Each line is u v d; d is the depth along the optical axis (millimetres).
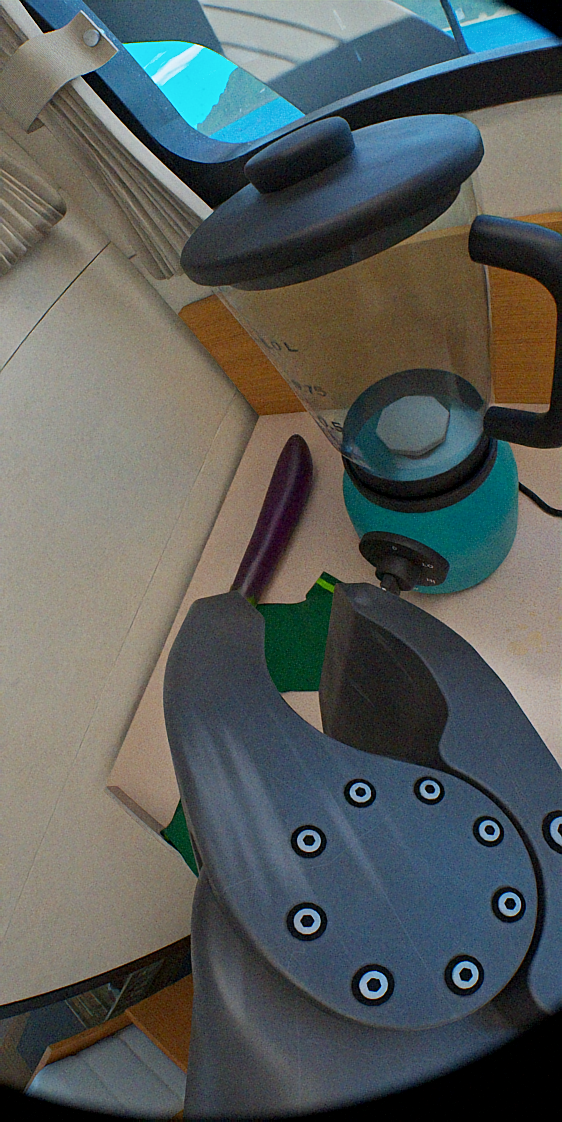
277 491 413
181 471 483
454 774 53
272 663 365
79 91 177
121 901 459
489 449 212
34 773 355
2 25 125
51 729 371
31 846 348
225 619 109
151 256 336
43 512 353
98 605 409
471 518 218
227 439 542
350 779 55
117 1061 332
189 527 503
